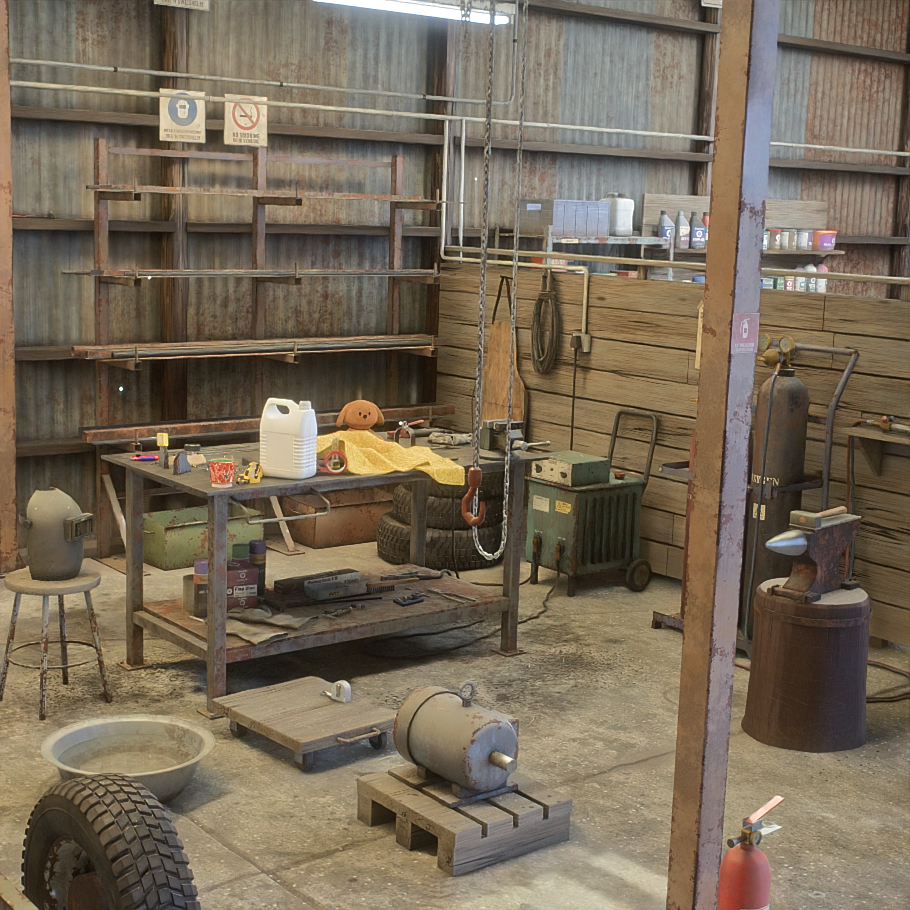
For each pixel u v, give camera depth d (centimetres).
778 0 316.7
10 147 651.4
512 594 584.7
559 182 890.7
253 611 541.3
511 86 836.1
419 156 823.9
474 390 800.2
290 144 772.1
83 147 702.8
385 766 467.8
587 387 738.3
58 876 314.3
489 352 789.1
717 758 343.5
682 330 685.1
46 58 684.5
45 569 500.6
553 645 603.0
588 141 900.3
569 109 885.3
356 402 581.6
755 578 598.1
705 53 940.1
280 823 422.6
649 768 473.8
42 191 692.7
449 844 392.9
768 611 496.5
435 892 383.6
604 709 528.1
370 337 787.2
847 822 436.9
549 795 417.4
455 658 581.3
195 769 438.1
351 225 787.7
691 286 678.6
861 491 613.6
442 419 833.6
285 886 385.0
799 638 490.7
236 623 527.4
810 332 627.7
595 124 899.6
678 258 937.2
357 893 381.5
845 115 1045.6
